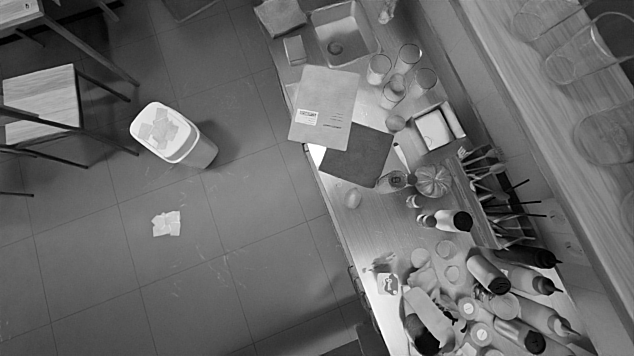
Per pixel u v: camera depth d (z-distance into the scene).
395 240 0.819
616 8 0.426
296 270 1.674
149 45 1.940
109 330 1.602
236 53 1.935
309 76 0.908
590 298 0.671
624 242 0.394
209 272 1.667
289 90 0.903
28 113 1.097
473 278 0.802
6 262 1.664
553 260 0.629
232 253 1.689
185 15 1.950
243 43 1.950
